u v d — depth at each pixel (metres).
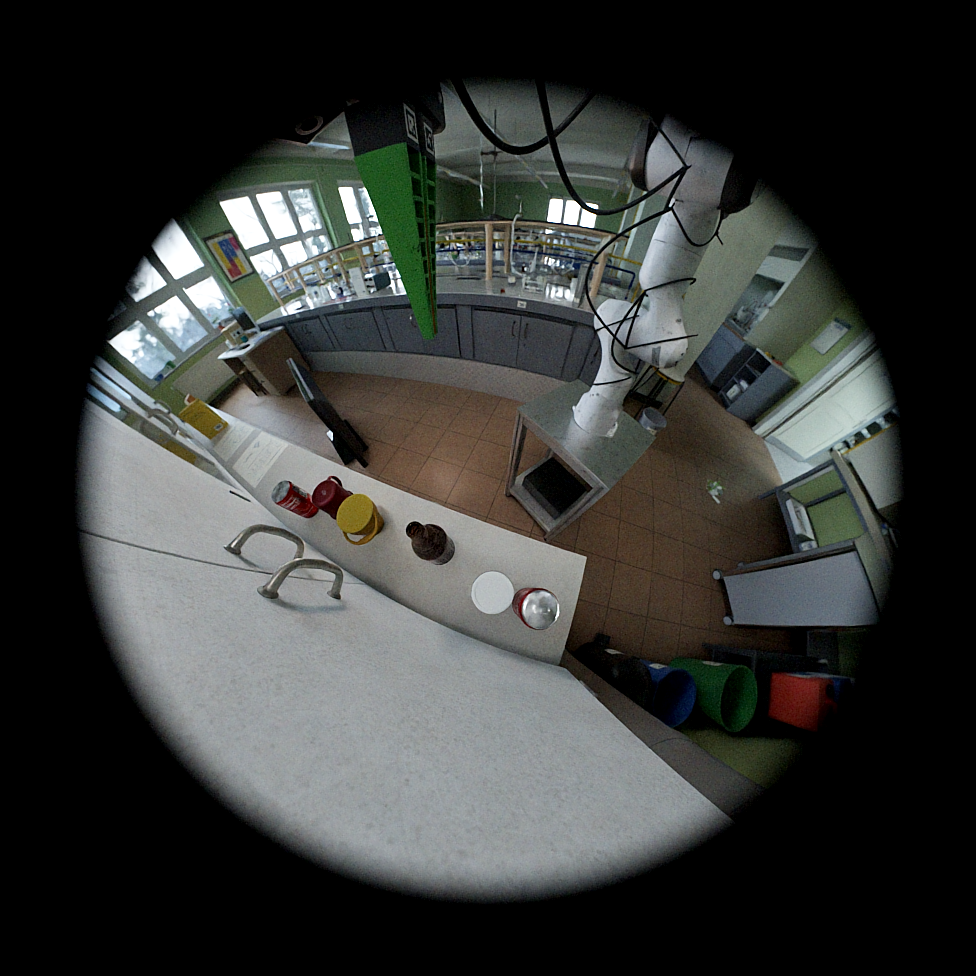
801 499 1.095
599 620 0.967
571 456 0.603
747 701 0.406
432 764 0.057
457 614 0.370
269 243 1.769
